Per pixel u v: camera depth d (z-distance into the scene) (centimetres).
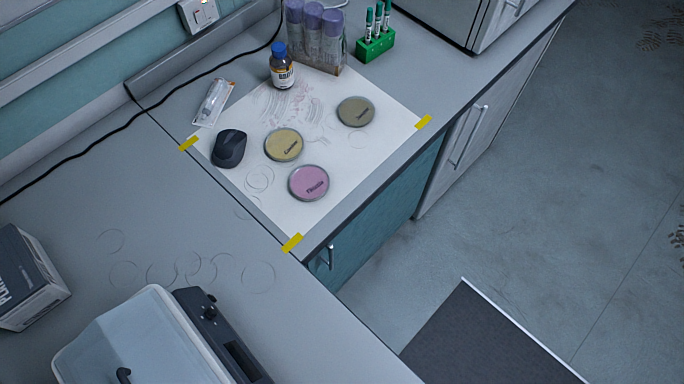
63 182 95.9
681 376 162.1
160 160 99.0
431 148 127.4
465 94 109.4
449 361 163.6
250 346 80.3
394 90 109.6
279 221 92.2
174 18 101.7
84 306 83.2
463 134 139.6
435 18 115.0
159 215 92.5
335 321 82.7
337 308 83.8
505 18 109.7
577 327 170.4
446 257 183.3
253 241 90.1
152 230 90.9
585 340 168.1
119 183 96.0
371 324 169.9
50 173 97.0
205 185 96.1
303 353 79.9
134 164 98.4
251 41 117.0
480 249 185.3
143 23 96.4
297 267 87.6
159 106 106.3
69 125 99.0
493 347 166.2
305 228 91.6
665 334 169.4
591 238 188.3
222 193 95.2
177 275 86.4
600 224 191.6
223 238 90.3
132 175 97.0
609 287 178.1
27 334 80.6
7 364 78.0
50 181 96.0
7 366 77.9
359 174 97.9
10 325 77.3
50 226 90.9
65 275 86.0
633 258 184.2
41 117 92.5
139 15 92.4
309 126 104.0
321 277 128.0
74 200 93.9
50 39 83.5
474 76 112.3
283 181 96.8
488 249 185.3
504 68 113.8
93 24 88.0
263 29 119.3
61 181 96.1
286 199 94.7
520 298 175.6
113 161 98.7
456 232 188.8
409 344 166.4
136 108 105.9
